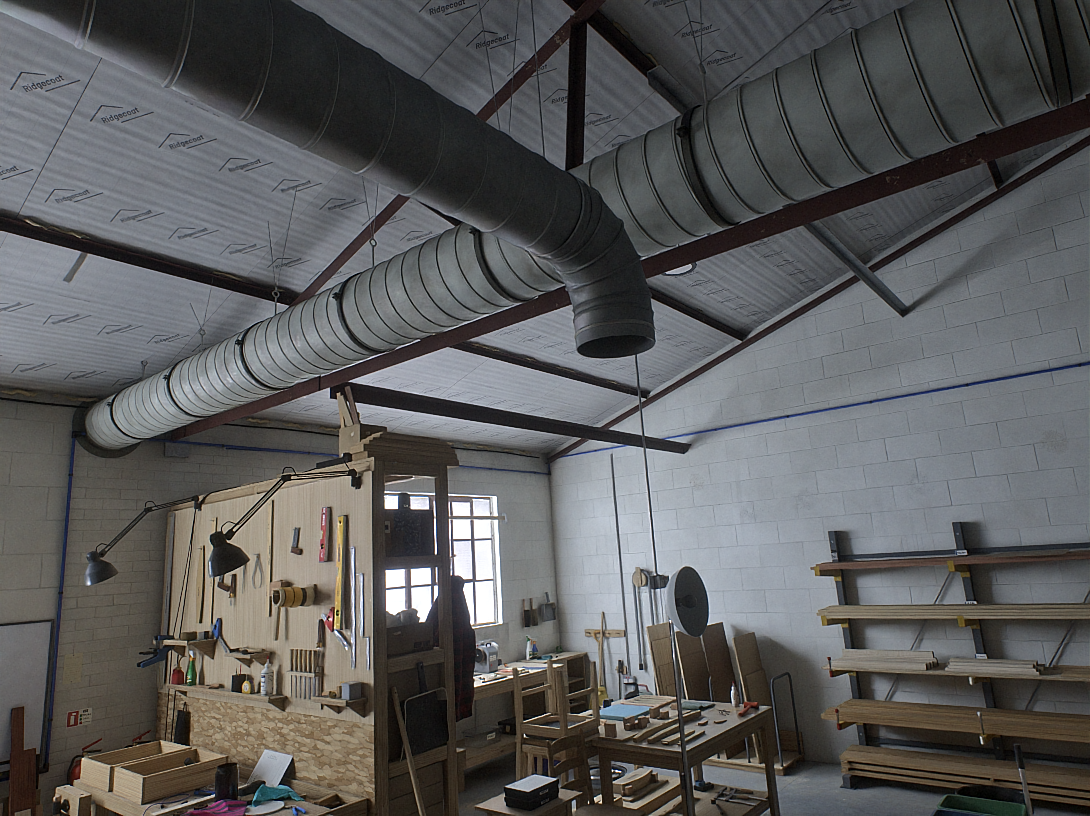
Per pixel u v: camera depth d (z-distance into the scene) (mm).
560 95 3895
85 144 3312
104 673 4858
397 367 6026
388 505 7121
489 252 2554
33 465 4763
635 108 4162
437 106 1298
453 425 7457
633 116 4202
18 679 4479
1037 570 5701
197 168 3617
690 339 7285
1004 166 6023
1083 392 5659
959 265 6351
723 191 2049
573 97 3318
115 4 908
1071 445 5665
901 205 6099
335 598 3785
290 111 1121
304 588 3933
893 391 6568
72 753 4634
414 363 6051
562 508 8868
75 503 4913
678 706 3132
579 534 8649
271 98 1090
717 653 7002
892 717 5761
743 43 3950
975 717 5582
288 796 3542
